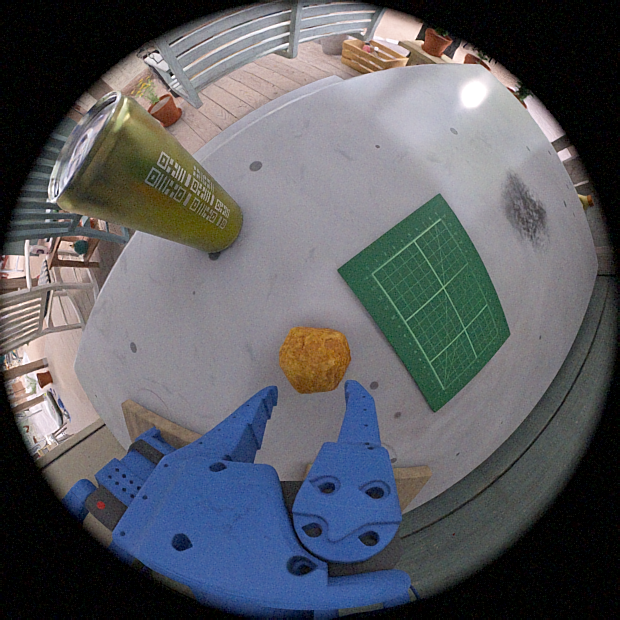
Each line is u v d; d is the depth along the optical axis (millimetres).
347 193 148
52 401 1303
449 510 188
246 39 284
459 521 153
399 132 136
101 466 480
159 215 70
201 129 915
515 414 164
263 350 165
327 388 121
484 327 151
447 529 154
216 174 149
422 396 164
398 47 690
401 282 151
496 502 133
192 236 106
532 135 108
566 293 140
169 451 131
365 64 692
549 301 145
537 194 128
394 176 144
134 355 173
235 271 159
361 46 618
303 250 155
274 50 426
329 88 132
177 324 166
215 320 164
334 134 141
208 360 168
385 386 164
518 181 130
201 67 335
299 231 153
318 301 159
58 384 1302
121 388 181
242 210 153
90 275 1021
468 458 173
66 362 1216
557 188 118
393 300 153
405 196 145
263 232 154
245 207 152
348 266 152
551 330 148
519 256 143
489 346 153
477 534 106
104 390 185
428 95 124
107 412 191
